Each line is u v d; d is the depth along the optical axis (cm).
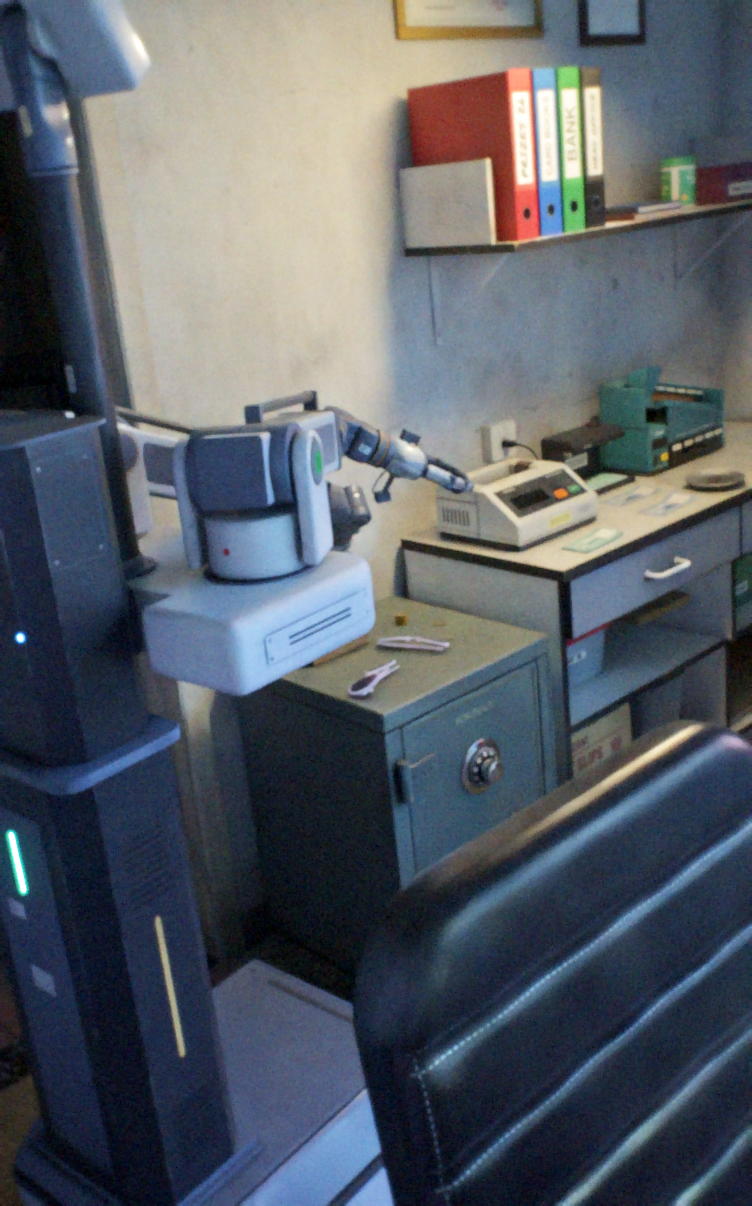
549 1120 88.8
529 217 243.0
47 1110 171.2
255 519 146.6
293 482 146.4
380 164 252.9
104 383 149.3
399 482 272.7
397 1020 80.0
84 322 146.1
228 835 256.9
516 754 242.2
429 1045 80.9
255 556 146.9
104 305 217.7
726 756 101.5
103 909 147.9
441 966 80.6
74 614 140.1
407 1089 80.7
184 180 222.2
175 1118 160.7
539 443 303.2
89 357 147.4
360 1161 177.5
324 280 248.2
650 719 295.3
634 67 302.6
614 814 92.4
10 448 131.0
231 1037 197.5
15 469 132.8
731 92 326.7
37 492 134.0
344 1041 193.8
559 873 88.0
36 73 136.7
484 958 83.1
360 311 256.2
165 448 177.9
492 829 91.5
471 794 234.9
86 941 149.2
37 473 133.7
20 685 142.8
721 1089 103.7
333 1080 185.6
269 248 237.6
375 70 247.6
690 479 290.5
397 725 217.2
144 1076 156.1
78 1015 154.8
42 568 136.6
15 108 139.0
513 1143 86.5
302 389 249.3
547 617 248.4
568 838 89.2
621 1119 94.9
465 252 248.9
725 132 331.3
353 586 148.2
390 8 247.5
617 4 293.2
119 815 146.2
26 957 159.4
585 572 245.7
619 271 312.8
